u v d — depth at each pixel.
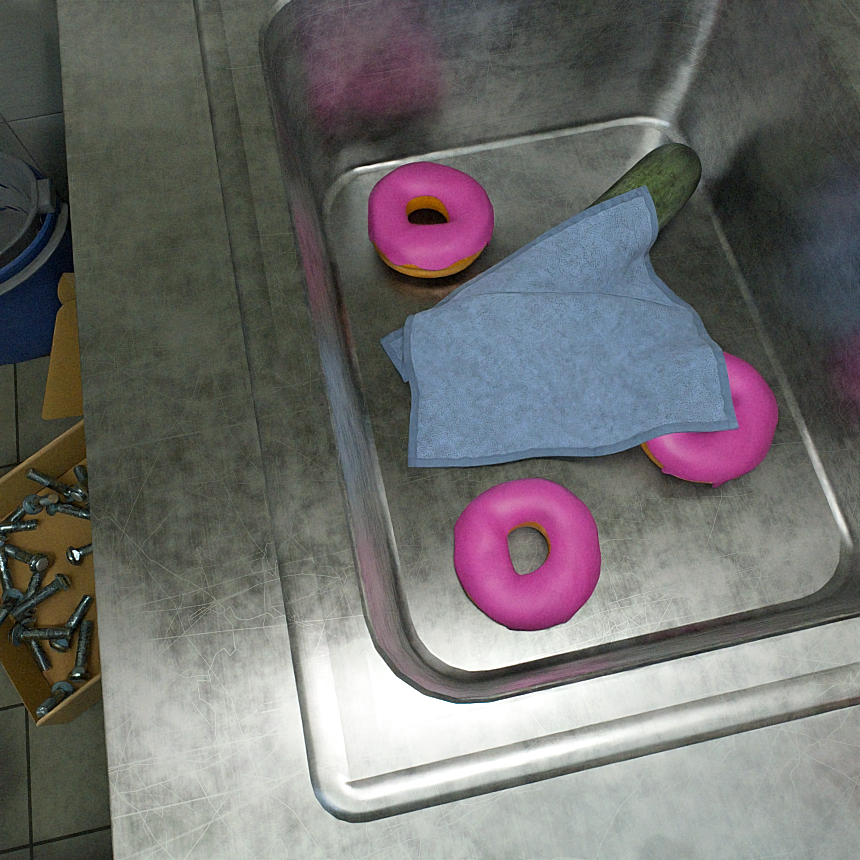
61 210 1.215
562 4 0.568
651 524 0.558
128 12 0.511
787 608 0.534
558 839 0.338
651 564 0.548
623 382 0.572
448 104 0.630
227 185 0.456
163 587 0.378
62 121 1.296
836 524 0.557
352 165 0.665
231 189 0.455
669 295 0.621
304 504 0.389
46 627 1.232
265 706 0.358
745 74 0.577
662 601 0.539
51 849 1.125
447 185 0.619
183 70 0.493
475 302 0.568
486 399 0.561
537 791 0.344
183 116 0.480
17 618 1.192
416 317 0.594
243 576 0.380
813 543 0.552
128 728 0.356
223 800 0.345
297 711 0.357
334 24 0.543
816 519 0.558
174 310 0.432
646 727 0.349
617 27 0.597
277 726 0.355
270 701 0.359
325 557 0.380
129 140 0.474
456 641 0.532
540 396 0.556
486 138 0.673
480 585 0.508
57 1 0.515
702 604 0.538
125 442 0.405
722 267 0.632
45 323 1.327
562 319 0.563
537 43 0.594
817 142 0.514
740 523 0.558
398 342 0.610
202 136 0.474
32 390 1.381
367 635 0.367
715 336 0.610
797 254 0.555
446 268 0.610
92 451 0.403
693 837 0.337
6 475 1.215
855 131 0.479
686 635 0.516
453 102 0.629
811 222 0.534
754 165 0.586
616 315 0.577
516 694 0.358
